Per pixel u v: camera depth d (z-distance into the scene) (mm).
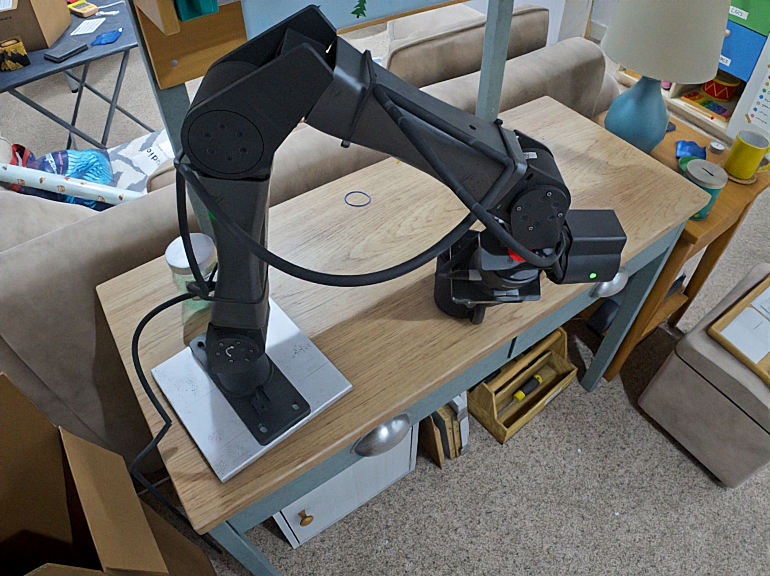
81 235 798
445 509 1273
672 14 902
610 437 1393
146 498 1283
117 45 1442
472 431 1415
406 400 652
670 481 1301
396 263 808
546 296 762
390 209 893
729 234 1310
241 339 533
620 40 1004
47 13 1448
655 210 892
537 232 441
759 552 1159
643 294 1149
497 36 914
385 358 692
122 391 1001
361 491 1192
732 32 2063
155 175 977
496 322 731
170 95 640
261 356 611
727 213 1086
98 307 834
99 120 2550
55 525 771
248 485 577
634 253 838
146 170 1449
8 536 716
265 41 370
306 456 601
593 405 1460
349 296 764
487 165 392
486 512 1266
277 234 854
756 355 1110
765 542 1174
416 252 824
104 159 1399
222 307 500
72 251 779
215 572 1159
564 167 975
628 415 1436
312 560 1191
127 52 1532
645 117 1118
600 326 1392
